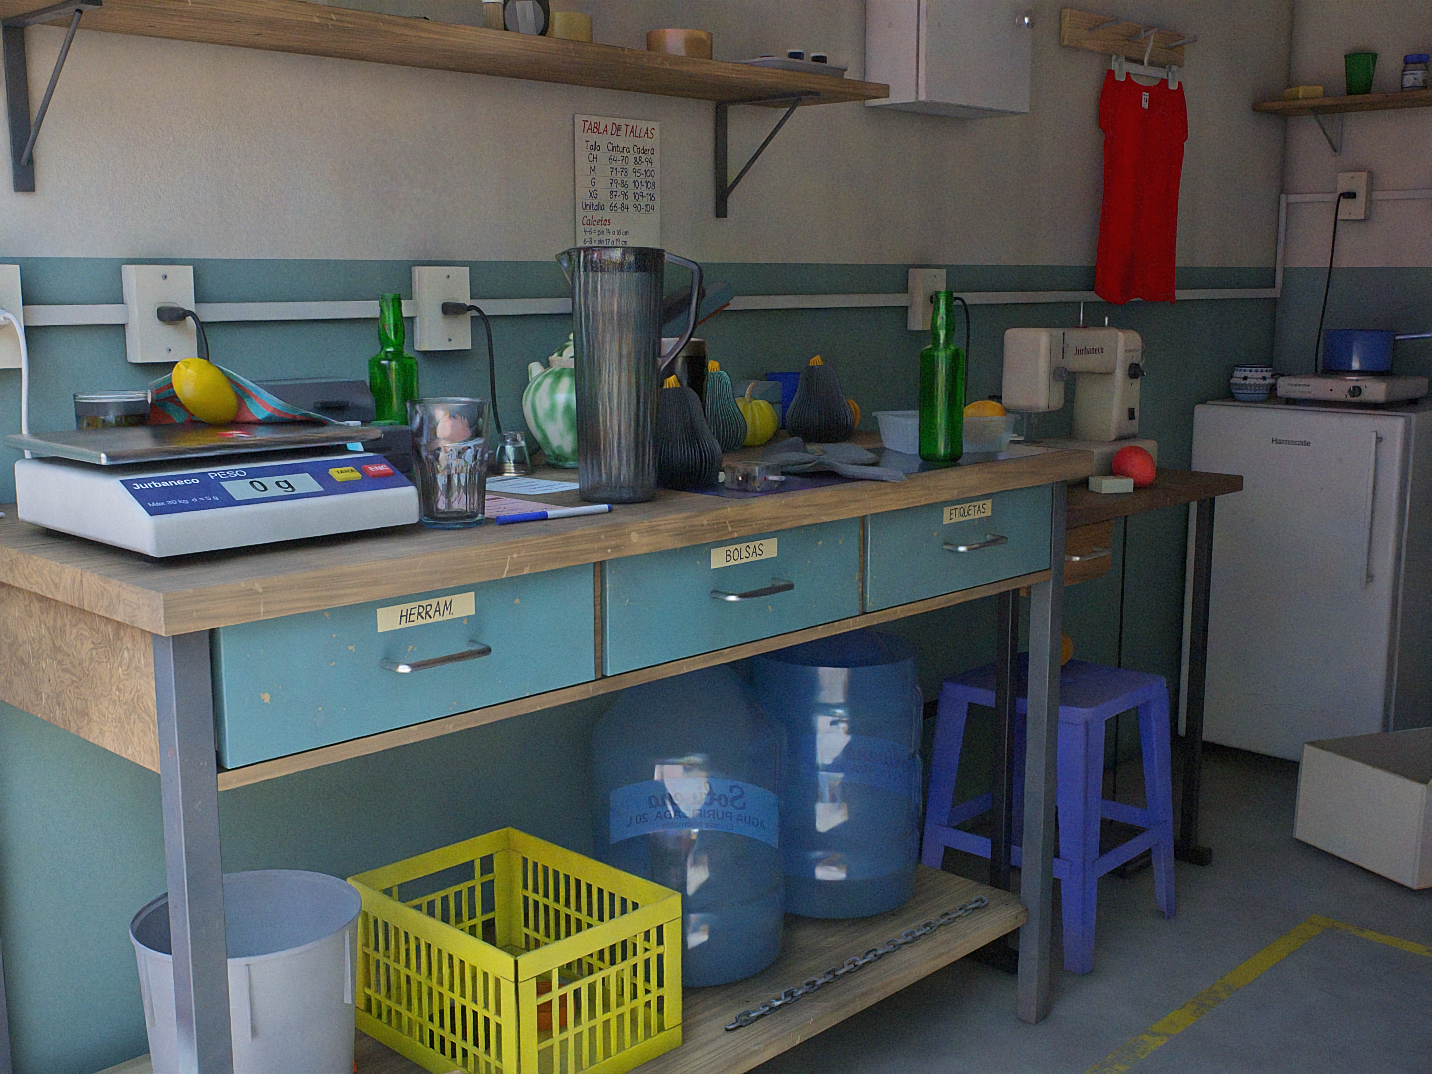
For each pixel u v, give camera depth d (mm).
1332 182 3824
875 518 1939
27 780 1786
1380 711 3377
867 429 2821
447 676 1488
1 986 1740
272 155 1915
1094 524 2565
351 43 1835
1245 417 3508
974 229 2986
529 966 1732
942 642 3069
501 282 2190
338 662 1398
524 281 2219
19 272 1679
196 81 1834
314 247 1971
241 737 1337
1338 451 3370
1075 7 3146
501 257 2185
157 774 1901
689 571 1710
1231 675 3607
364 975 1951
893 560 1976
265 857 2023
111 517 1365
